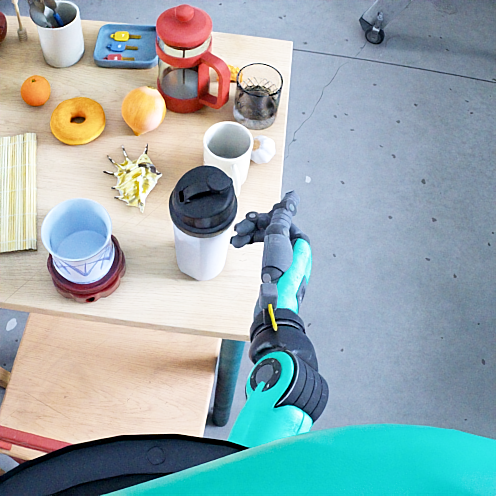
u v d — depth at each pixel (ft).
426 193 6.814
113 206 3.613
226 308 3.373
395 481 0.288
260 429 2.118
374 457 0.299
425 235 6.560
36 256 3.427
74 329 4.237
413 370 5.852
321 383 2.270
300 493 0.286
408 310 6.141
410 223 6.615
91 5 7.831
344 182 6.792
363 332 5.998
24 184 3.599
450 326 6.092
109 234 3.055
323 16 8.022
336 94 7.381
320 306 6.092
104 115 3.821
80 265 3.055
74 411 3.974
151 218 3.595
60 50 3.942
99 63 4.066
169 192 3.685
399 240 6.506
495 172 7.038
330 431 0.329
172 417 4.013
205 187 2.884
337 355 5.871
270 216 2.847
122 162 3.760
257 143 3.734
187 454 0.544
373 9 7.570
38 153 3.749
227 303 3.387
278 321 2.430
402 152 7.052
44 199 3.601
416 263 6.394
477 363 5.927
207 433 5.440
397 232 6.550
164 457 0.541
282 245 2.619
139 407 4.026
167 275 3.437
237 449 0.549
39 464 0.527
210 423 5.484
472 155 7.124
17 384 4.021
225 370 4.133
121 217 3.583
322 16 8.021
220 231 2.963
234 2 8.021
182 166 3.777
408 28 8.061
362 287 6.221
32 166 3.668
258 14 7.942
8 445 3.758
